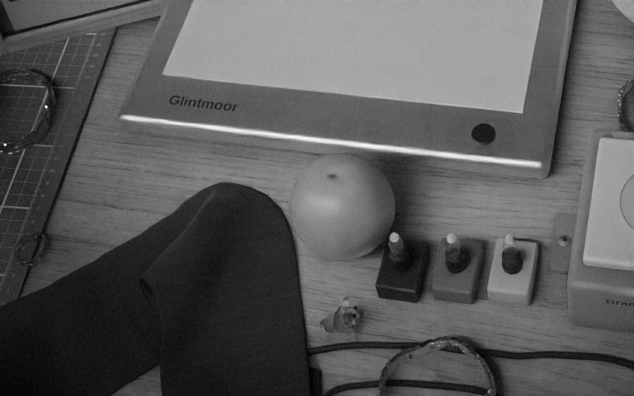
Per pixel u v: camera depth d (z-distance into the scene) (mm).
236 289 755
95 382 723
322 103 818
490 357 711
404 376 709
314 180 726
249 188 803
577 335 714
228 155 825
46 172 828
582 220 705
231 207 782
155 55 860
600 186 707
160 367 721
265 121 813
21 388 725
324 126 805
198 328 736
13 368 734
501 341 716
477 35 841
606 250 680
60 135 847
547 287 736
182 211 797
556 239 752
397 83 821
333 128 804
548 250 752
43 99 870
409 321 731
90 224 801
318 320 738
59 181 822
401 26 854
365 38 850
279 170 813
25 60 896
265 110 819
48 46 903
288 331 731
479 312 730
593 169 726
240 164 819
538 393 693
